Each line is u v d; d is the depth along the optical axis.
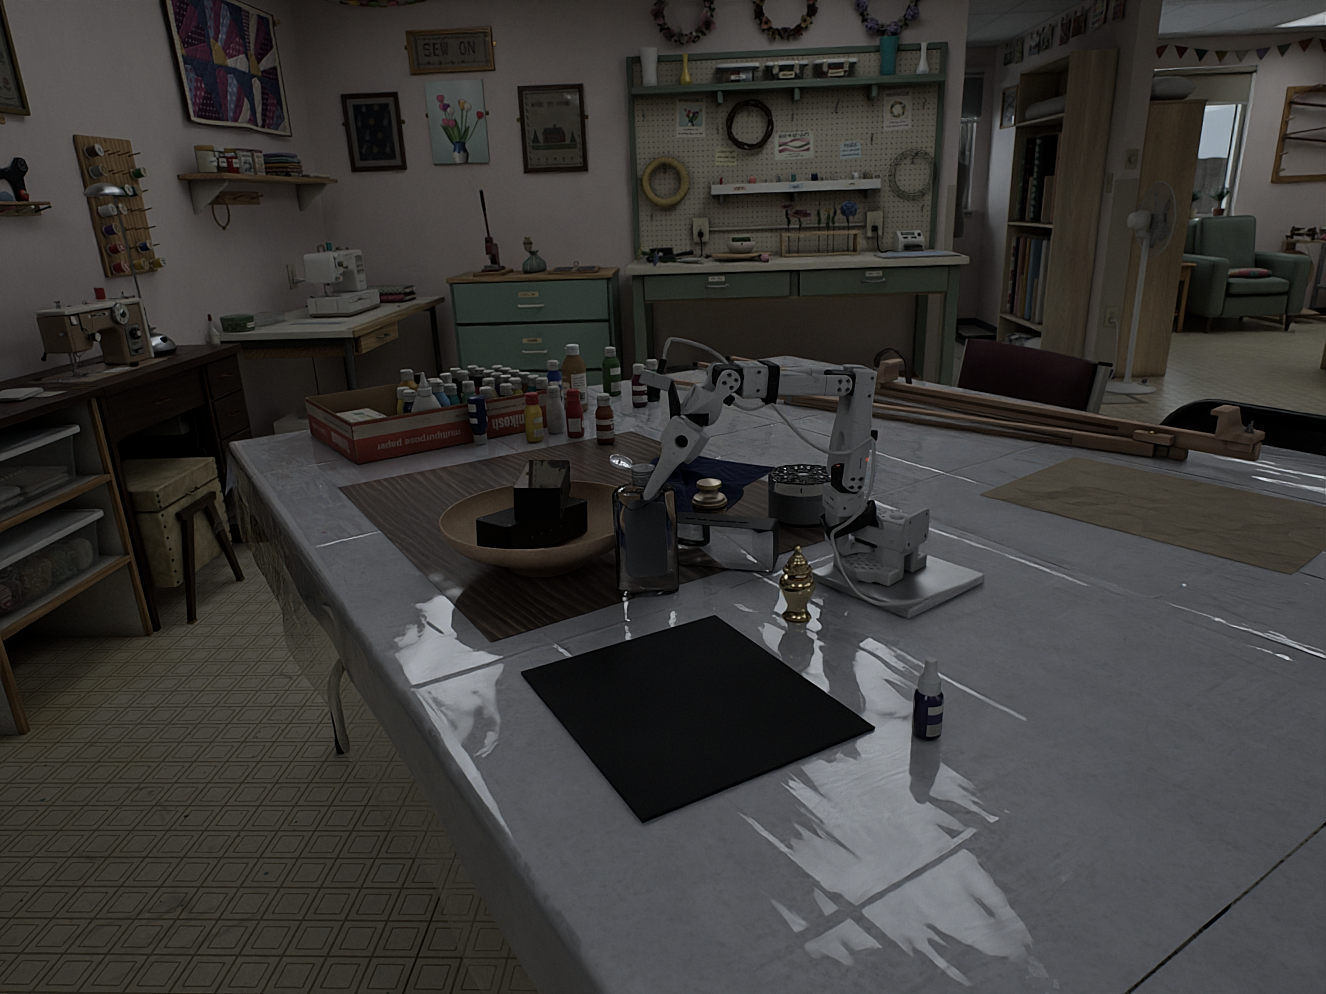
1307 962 0.531
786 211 4.466
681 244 4.682
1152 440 1.500
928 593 1.007
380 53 4.479
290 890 1.625
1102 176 5.432
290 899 1.603
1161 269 5.432
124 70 3.141
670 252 4.477
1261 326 7.419
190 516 2.707
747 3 4.330
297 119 4.479
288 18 4.402
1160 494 1.332
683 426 0.963
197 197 3.531
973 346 2.308
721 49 4.402
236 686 2.337
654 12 4.308
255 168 3.822
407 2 4.365
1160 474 1.423
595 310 4.436
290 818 1.818
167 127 3.388
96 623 2.631
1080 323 5.724
